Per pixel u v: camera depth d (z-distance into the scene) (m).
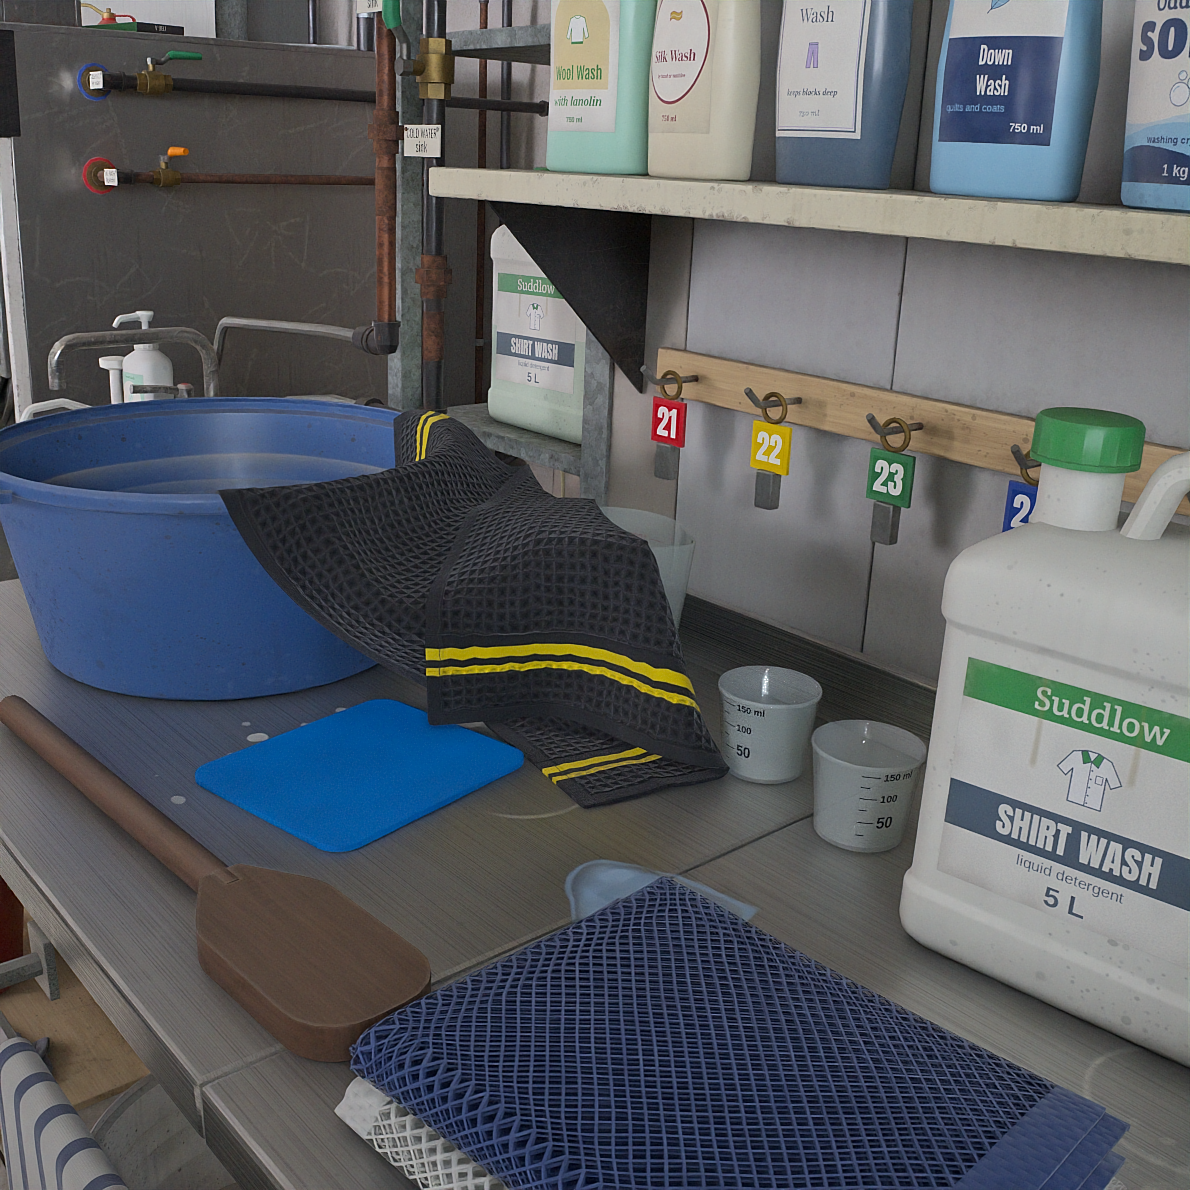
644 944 0.601
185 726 0.919
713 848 0.788
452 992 0.562
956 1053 0.540
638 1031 0.535
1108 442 0.608
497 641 0.885
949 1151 0.472
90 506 0.872
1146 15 0.598
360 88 2.853
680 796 0.851
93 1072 1.581
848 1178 0.477
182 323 2.729
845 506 1.016
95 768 0.804
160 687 0.949
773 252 1.023
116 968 0.644
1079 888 0.617
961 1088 0.509
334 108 2.825
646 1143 0.473
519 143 3.336
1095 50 0.694
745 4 0.826
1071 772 0.608
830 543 1.034
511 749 0.897
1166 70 0.588
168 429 1.195
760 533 1.090
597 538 0.876
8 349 2.571
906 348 0.945
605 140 0.941
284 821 0.786
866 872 0.767
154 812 0.755
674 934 0.616
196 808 0.805
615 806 0.834
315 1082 0.572
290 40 4.101
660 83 0.873
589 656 0.894
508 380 1.472
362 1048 0.529
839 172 0.795
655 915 0.627
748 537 1.101
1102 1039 0.622
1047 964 0.635
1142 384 0.814
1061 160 0.709
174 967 0.647
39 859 0.738
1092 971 0.619
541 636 0.889
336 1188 0.512
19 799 0.804
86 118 2.482
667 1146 0.473
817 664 0.972
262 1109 0.553
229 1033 0.601
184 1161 1.349
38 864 0.733
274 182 2.657
